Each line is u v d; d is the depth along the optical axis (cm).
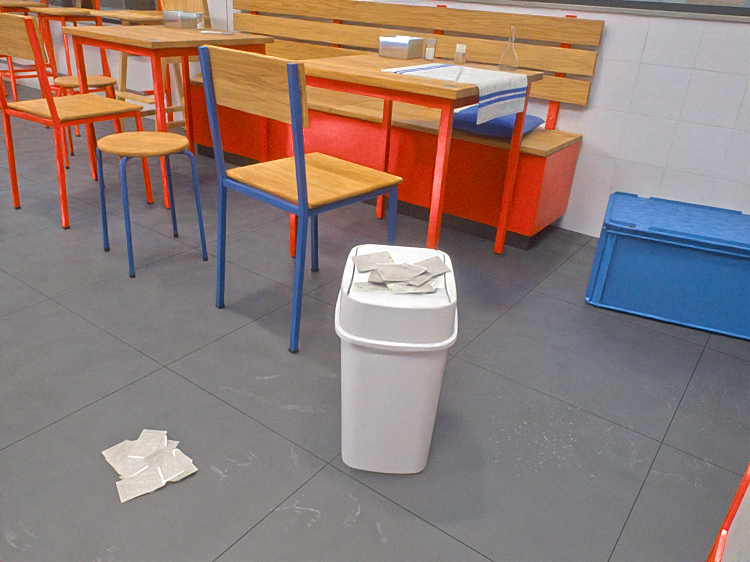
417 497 132.5
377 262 137.5
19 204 273.5
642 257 206.2
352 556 118.0
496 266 246.4
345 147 299.7
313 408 158.1
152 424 149.1
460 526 126.0
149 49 254.4
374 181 185.3
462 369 178.2
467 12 279.2
